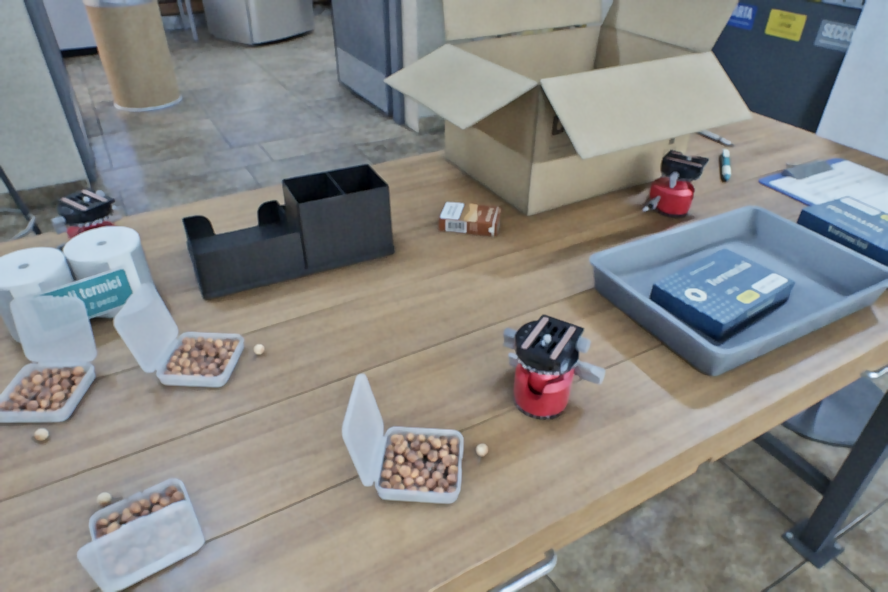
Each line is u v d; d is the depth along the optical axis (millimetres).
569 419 598
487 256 844
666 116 868
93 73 4604
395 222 922
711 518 1516
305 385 632
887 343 709
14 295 641
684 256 840
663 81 894
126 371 647
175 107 3991
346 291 772
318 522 502
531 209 936
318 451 562
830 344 697
